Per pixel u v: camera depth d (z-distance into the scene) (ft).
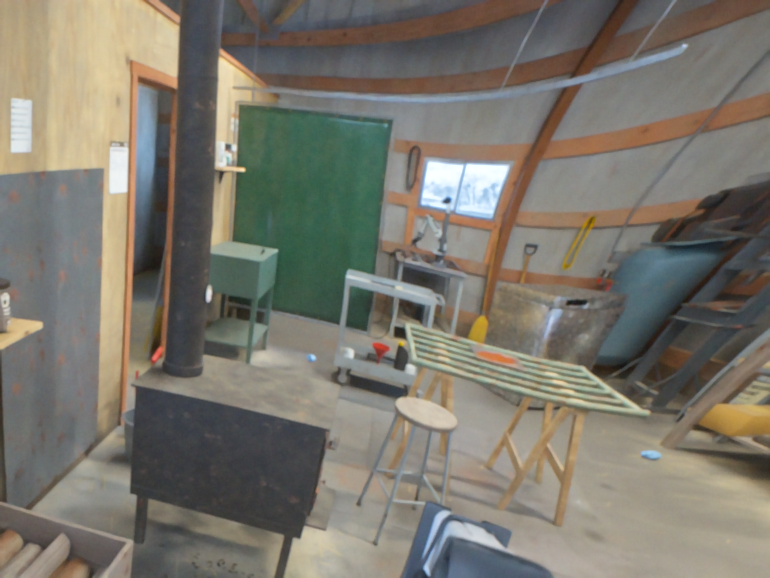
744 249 13.883
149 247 24.672
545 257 17.961
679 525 9.401
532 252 18.070
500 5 15.802
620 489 10.541
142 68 8.844
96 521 9.363
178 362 7.855
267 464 7.392
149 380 7.794
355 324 15.401
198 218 6.856
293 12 17.713
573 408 8.211
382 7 16.986
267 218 15.152
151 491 8.345
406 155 18.559
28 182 6.968
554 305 12.800
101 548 7.706
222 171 14.374
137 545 8.870
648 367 15.304
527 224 17.683
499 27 16.159
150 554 8.696
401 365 13.706
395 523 9.382
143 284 22.713
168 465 8.041
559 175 16.903
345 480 10.536
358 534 9.121
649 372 17.339
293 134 13.594
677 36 15.292
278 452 7.252
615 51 15.598
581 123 16.306
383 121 12.401
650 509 9.871
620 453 12.072
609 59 15.668
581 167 16.657
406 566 1.674
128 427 10.403
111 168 8.996
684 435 12.100
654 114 15.869
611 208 16.796
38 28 6.174
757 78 15.334
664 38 15.345
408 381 13.452
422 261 18.066
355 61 17.836
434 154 18.013
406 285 13.529
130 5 7.964
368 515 9.580
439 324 18.703
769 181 14.332
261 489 7.583
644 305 15.739
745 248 13.875
